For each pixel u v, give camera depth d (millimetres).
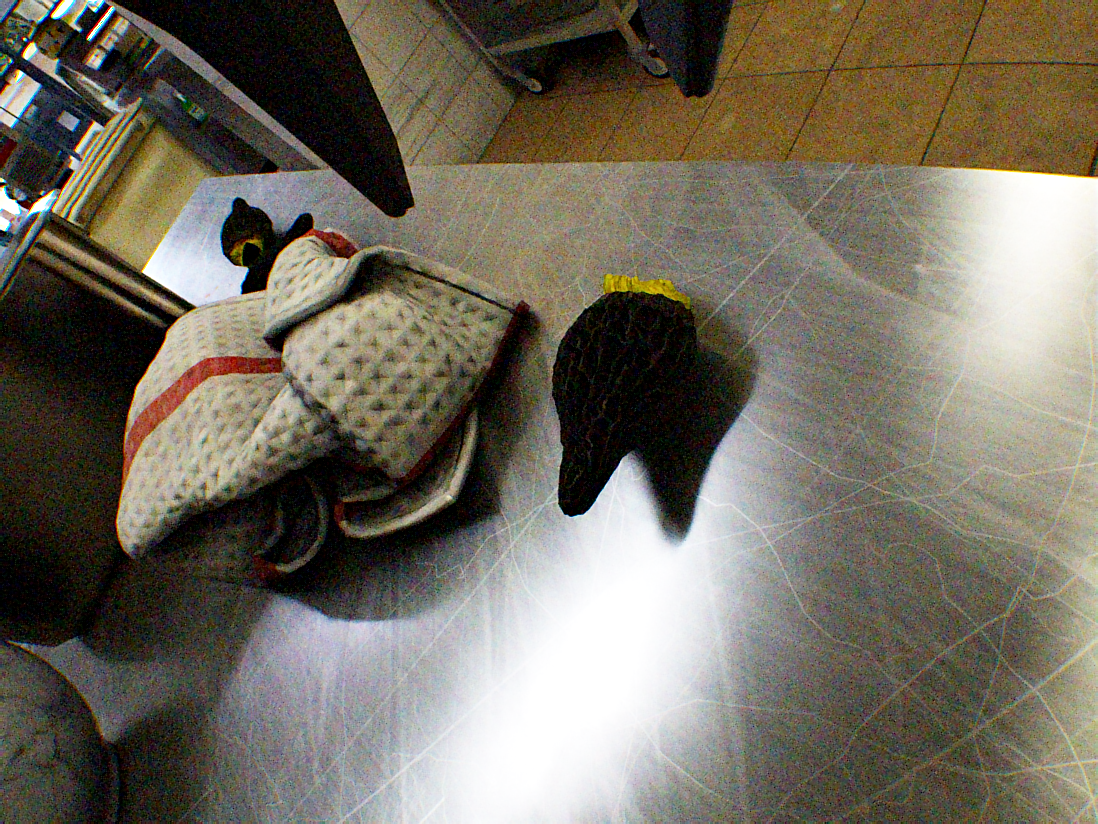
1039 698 92
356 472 208
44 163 4851
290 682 203
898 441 123
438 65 2009
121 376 308
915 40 1288
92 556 318
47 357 280
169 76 1981
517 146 2089
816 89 1401
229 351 203
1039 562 100
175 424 186
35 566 297
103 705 281
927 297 131
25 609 297
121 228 1842
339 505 195
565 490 136
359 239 316
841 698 110
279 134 1882
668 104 1703
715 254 172
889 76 1291
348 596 203
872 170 153
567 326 195
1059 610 95
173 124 3230
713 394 153
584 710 138
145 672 267
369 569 202
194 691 236
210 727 219
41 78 7911
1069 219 119
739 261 166
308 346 173
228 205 513
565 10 1736
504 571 169
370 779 165
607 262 197
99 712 281
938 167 142
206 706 226
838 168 159
